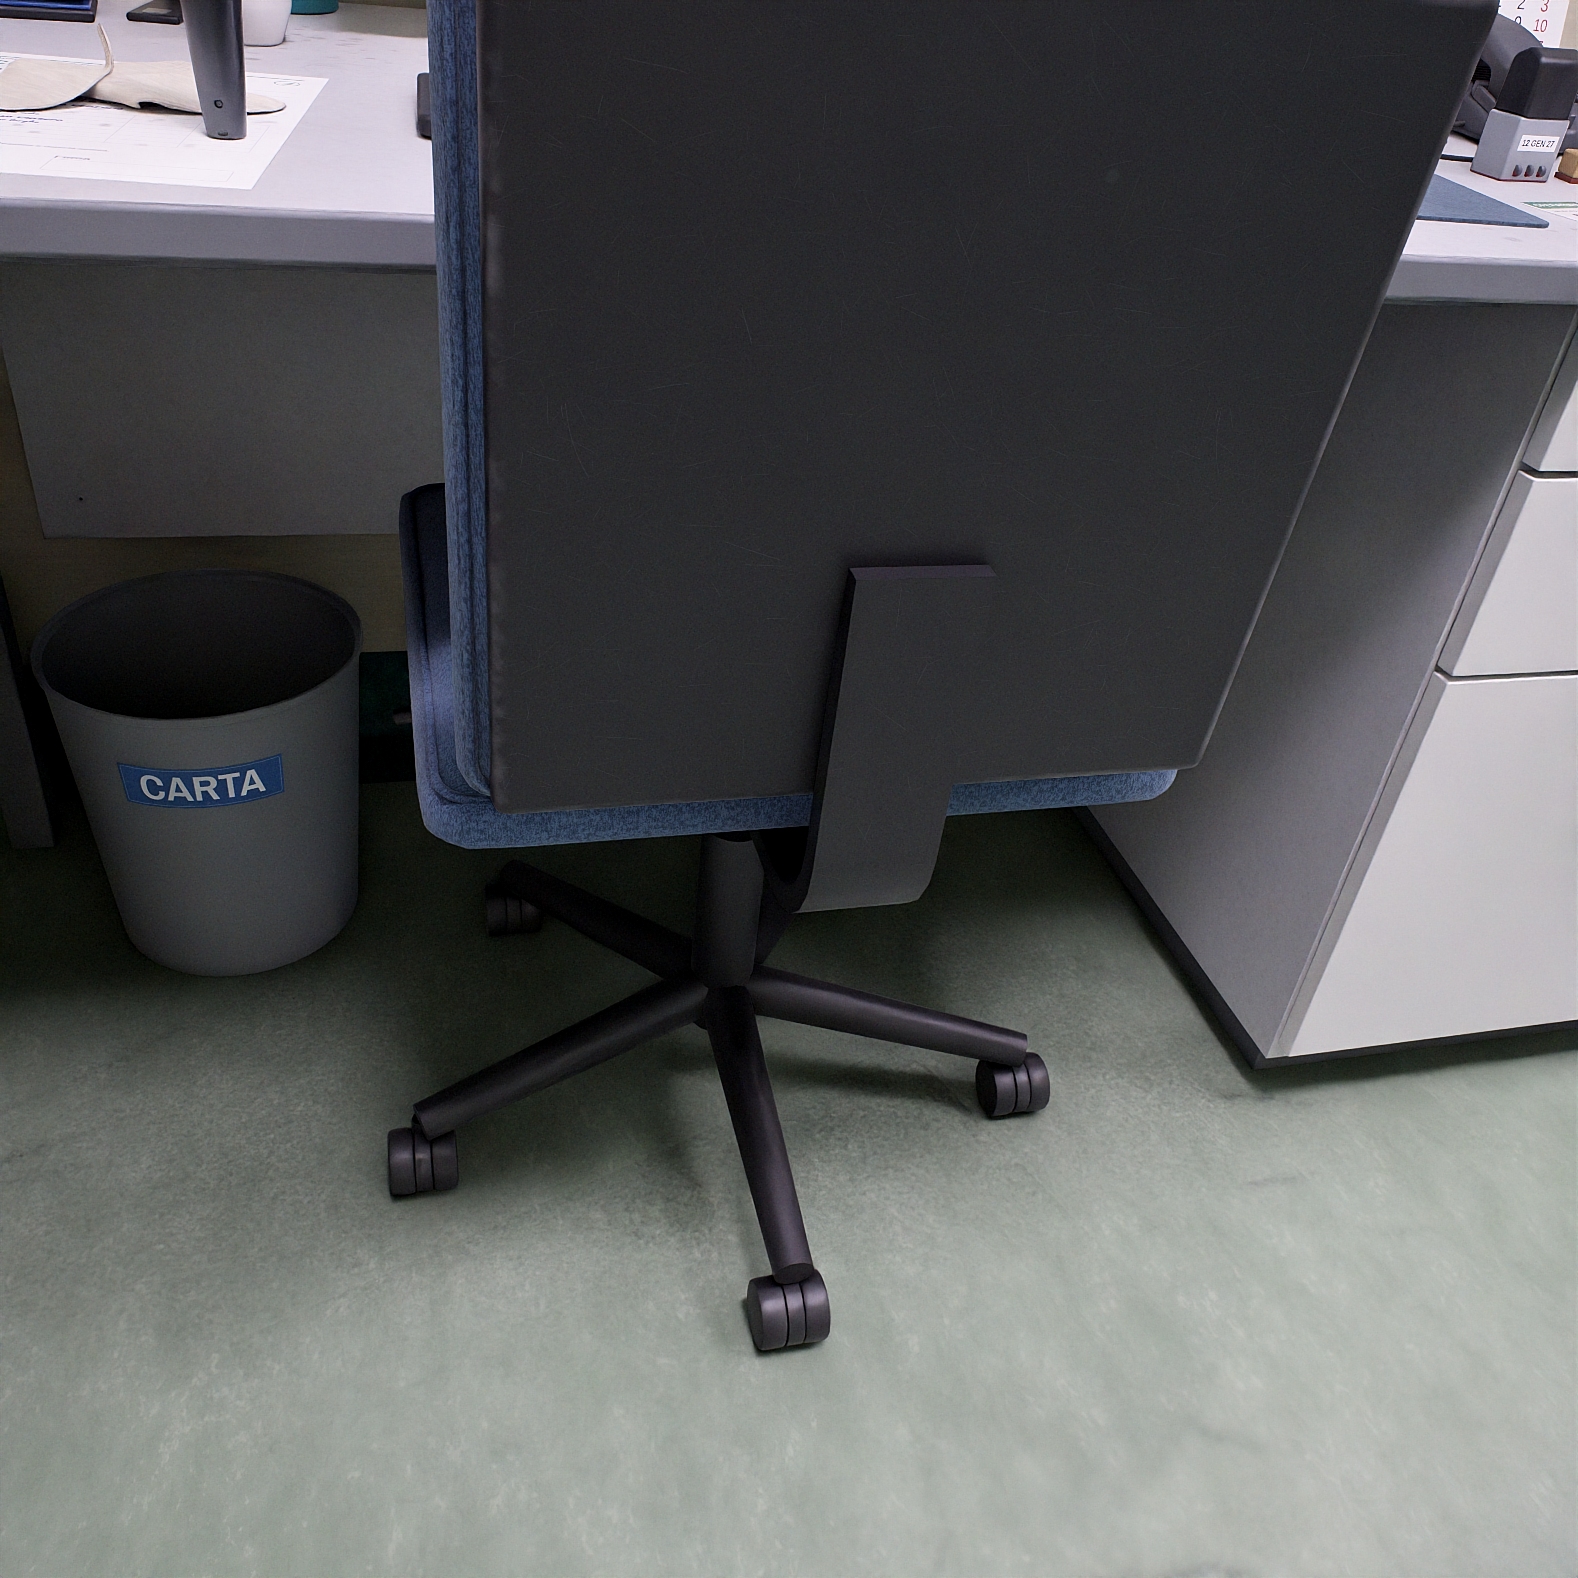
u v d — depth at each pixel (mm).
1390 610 1039
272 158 688
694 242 535
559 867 1431
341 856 1270
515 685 648
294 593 1279
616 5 477
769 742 708
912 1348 1017
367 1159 1108
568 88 490
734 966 1123
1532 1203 1189
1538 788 1080
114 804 1139
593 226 523
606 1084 1197
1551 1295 1112
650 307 548
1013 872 1499
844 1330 1024
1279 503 686
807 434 600
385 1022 1228
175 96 752
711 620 651
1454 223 849
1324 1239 1136
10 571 1392
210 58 684
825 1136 1173
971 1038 1167
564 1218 1080
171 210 605
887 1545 899
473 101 512
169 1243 1028
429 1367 968
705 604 644
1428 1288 1106
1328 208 590
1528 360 899
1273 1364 1036
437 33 497
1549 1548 941
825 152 525
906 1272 1071
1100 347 607
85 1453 897
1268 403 646
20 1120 1106
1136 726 763
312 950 1288
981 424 617
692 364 567
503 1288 1025
